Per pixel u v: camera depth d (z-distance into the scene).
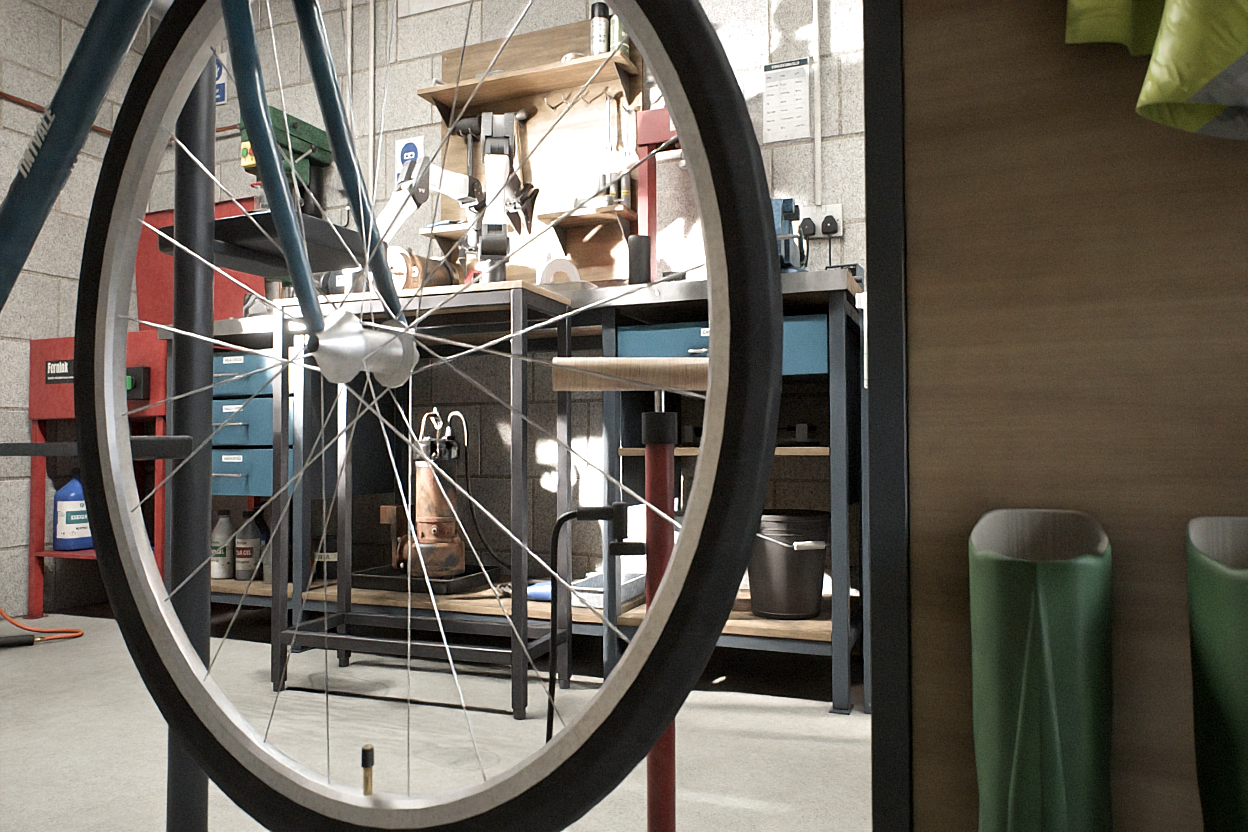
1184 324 0.609
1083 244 0.634
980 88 0.664
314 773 0.718
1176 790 0.605
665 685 0.582
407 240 3.373
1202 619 0.510
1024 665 0.529
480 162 3.230
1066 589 0.521
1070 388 0.635
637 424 2.522
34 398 3.376
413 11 3.393
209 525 1.160
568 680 2.342
